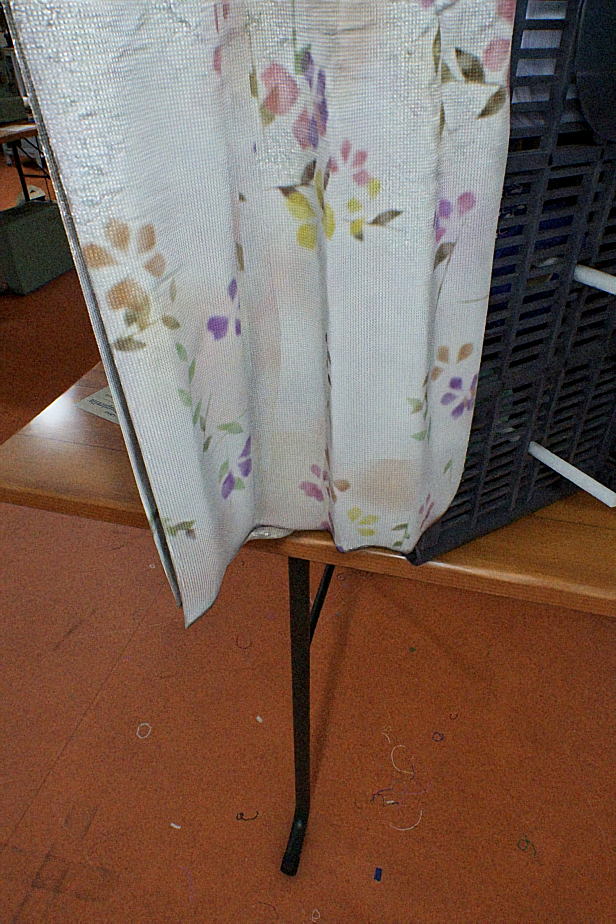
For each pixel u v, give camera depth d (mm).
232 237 269
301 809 1007
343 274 284
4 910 938
